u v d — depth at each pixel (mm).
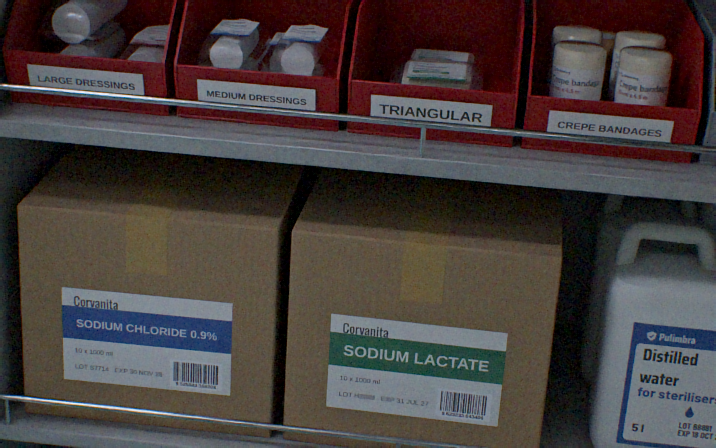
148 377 1587
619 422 1579
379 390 1557
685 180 1394
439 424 1563
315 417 1582
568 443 1631
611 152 1450
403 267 1496
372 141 1456
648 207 1738
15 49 1501
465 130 1397
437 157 1418
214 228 1509
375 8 1647
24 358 1596
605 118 1421
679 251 1605
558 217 1581
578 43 1489
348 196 1607
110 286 1549
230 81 1458
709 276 1538
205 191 1596
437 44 1713
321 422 1584
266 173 1666
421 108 1444
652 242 1673
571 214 1848
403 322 1521
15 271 1612
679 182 1388
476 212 1582
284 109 1414
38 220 1528
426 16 1701
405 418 1566
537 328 1501
